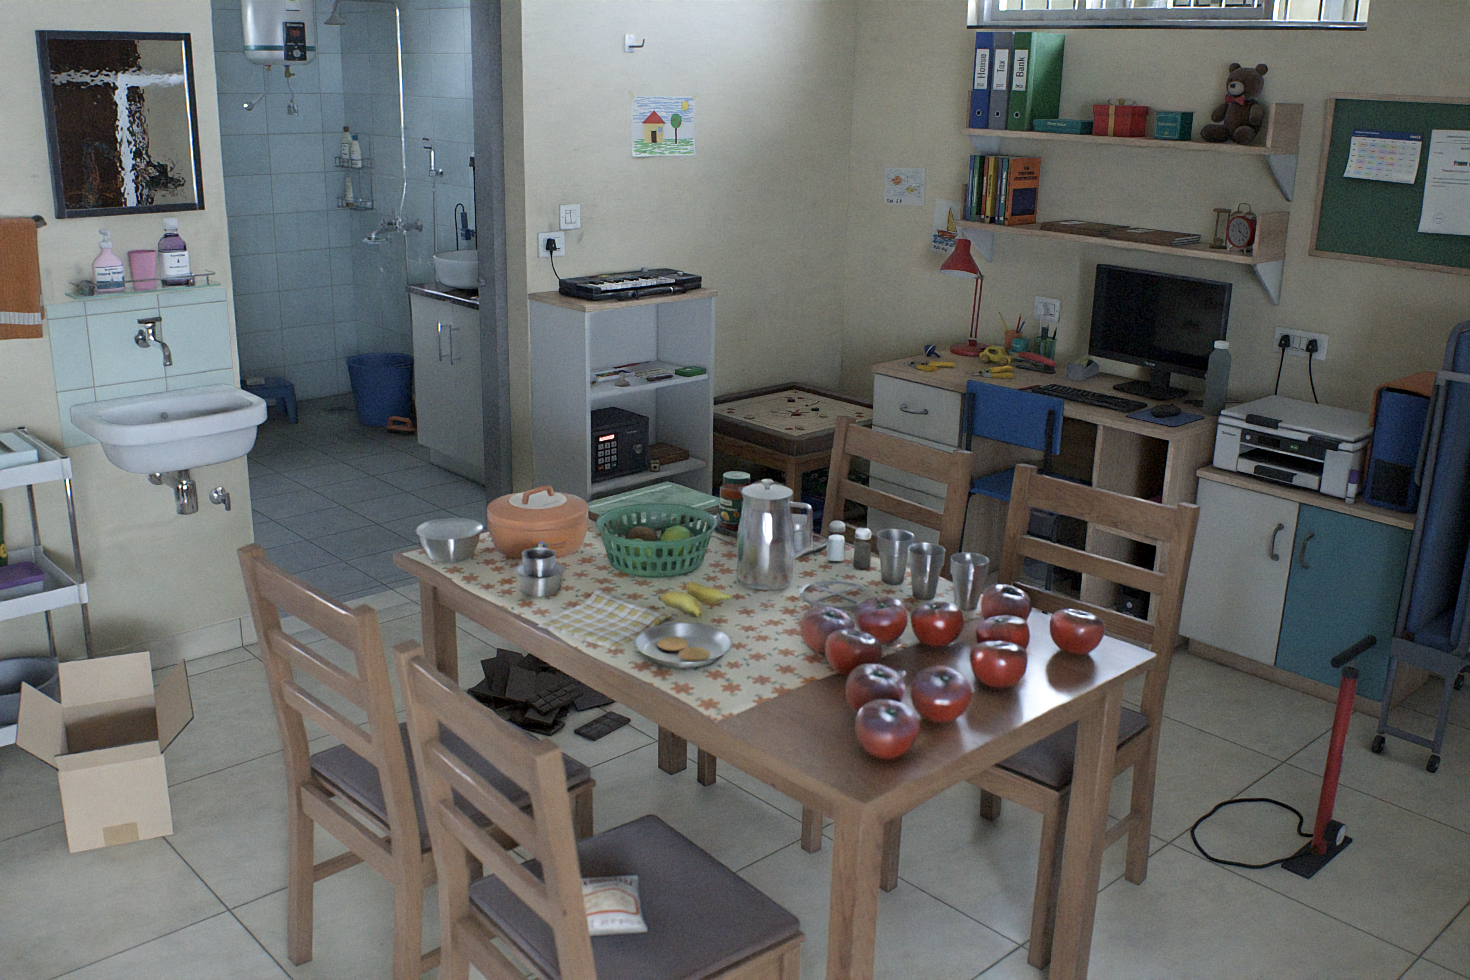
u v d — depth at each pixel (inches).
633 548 106.50
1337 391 165.43
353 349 289.41
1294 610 154.62
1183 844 125.86
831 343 224.26
